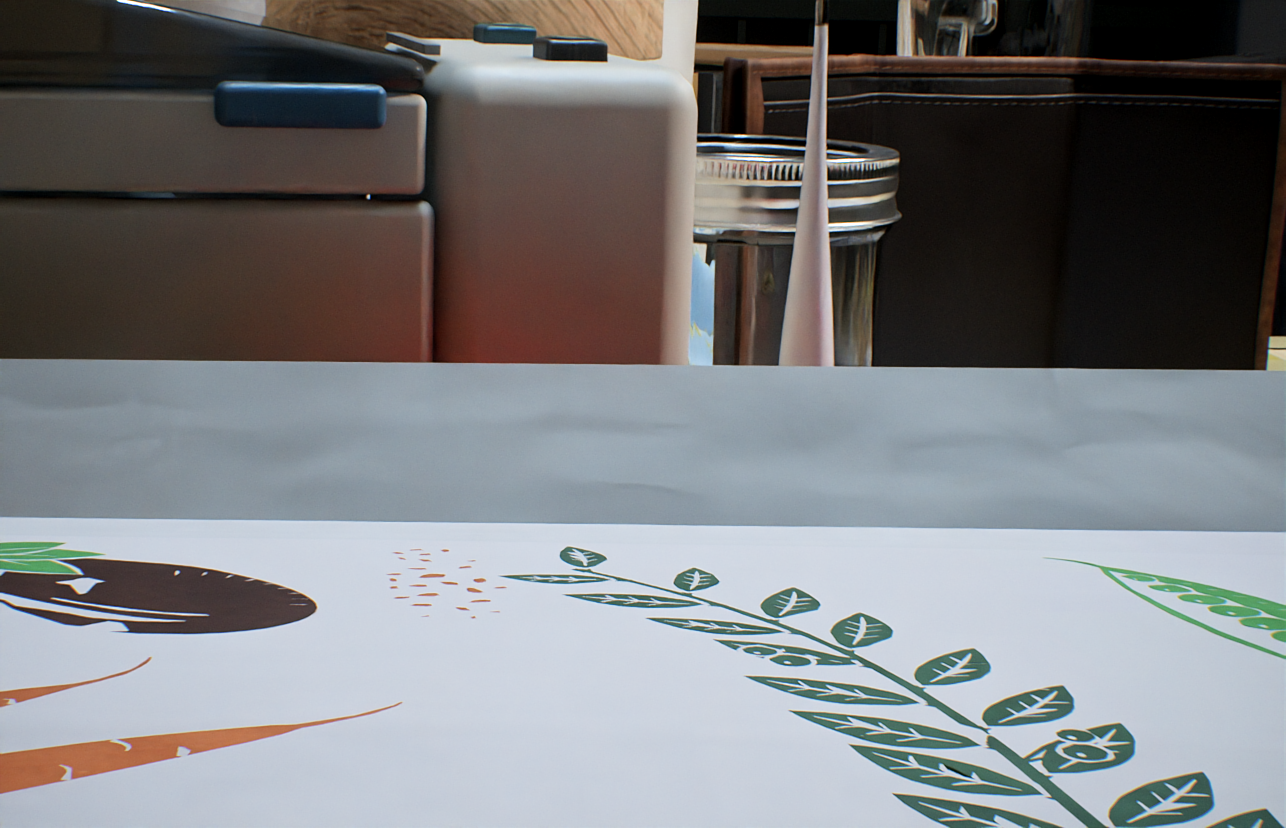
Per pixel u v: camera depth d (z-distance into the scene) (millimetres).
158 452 293
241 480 279
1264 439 323
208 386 337
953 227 699
